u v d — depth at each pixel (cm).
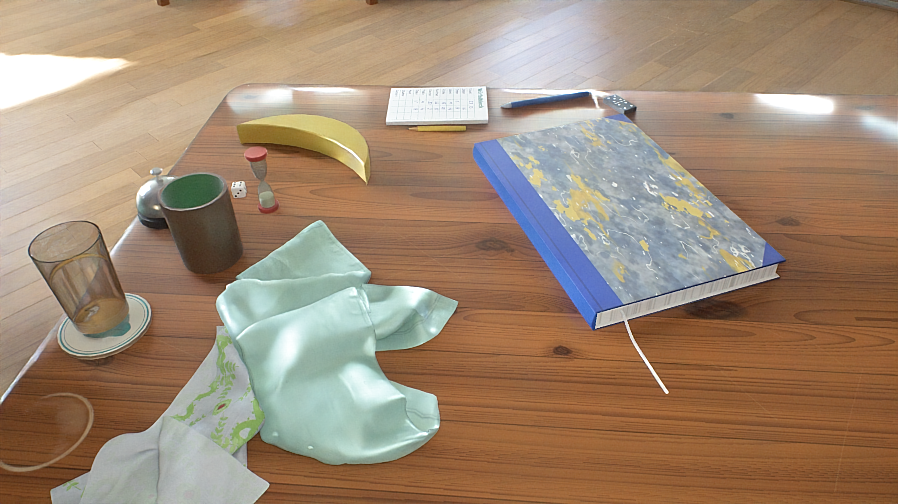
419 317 67.1
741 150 91.9
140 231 81.6
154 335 68.4
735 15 244.4
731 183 86.1
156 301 72.2
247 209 84.5
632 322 68.1
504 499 53.8
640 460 56.1
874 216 80.2
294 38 238.7
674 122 98.1
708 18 242.9
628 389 61.7
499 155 87.7
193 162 93.2
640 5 254.1
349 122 100.5
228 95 108.2
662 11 249.0
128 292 73.4
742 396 60.8
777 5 250.6
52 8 267.6
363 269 74.8
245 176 90.2
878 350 64.5
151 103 204.0
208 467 54.6
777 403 60.1
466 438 58.2
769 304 69.5
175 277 75.1
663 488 54.2
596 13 249.2
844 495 53.3
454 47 229.4
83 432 59.7
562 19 245.6
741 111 100.0
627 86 204.5
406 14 253.2
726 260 70.9
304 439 56.0
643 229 75.2
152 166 177.0
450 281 73.4
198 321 69.8
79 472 56.6
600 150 88.0
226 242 73.9
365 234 80.1
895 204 81.9
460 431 58.7
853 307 68.9
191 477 53.5
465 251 77.2
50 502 54.6
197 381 63.5
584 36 233.6
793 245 76.5
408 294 69.4
